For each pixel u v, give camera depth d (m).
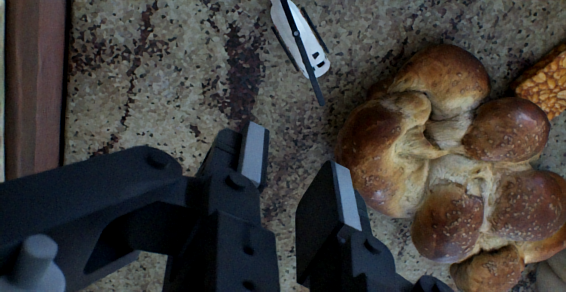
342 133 0.402
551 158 0.475
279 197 0.454
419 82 0.390
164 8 0.372
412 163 0.402
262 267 0.102
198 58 0.391
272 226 0.466
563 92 0.430
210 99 0.407
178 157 0.424
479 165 0.398
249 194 0.132
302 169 0.445
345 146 0.394
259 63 0.399
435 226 0.403
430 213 0.404
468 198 0.398
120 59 0.384
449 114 0.392
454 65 0.383
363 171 0.389
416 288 0.137
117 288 0.473
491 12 0.407
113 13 0.369
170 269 0.129
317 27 0.393
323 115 0.426
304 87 0.413
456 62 0.384
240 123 0.419
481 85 0.387
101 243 0.124
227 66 0.397
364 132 0.384
